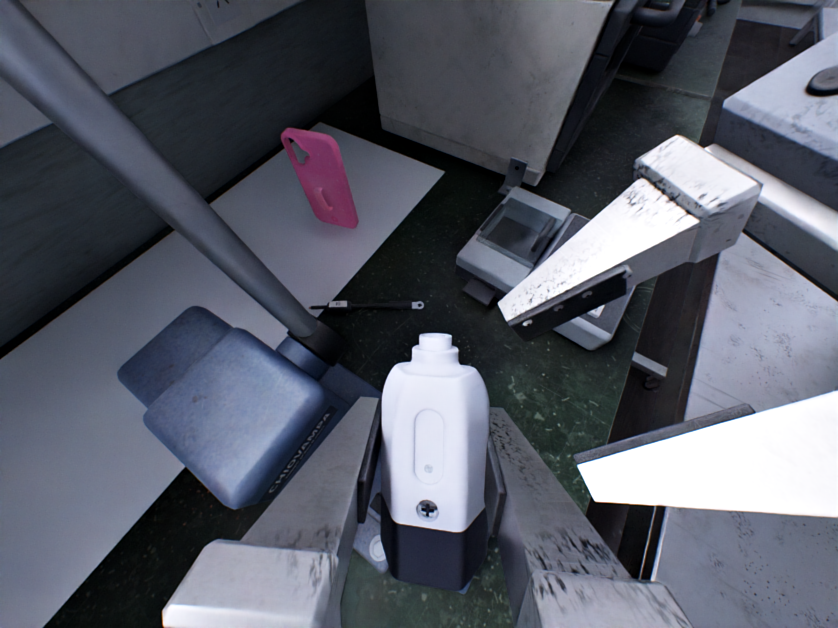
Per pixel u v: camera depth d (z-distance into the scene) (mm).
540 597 50
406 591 269
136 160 92
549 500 70
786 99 59
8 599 272
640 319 394
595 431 329
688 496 52
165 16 386
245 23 456
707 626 239
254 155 609
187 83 463
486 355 375
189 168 520
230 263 128
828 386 327
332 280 434
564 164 549
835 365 338
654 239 70
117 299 427
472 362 371
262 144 612
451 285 427
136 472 319
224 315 410
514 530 65
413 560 80
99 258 473
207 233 116
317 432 172
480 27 372
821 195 58
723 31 796
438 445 80
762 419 50
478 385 86
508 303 86
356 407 97
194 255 463
